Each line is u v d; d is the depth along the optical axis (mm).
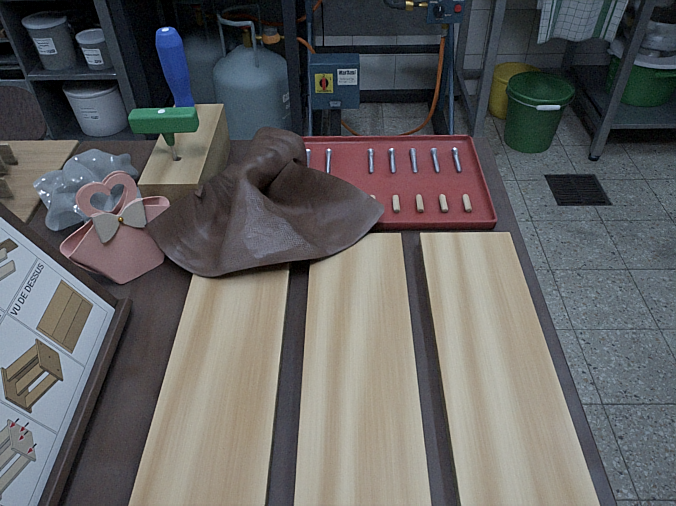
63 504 445
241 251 588
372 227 678
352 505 422
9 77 2191
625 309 1709
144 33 2260
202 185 652
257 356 525
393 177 757
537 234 1972
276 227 601
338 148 813
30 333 476
